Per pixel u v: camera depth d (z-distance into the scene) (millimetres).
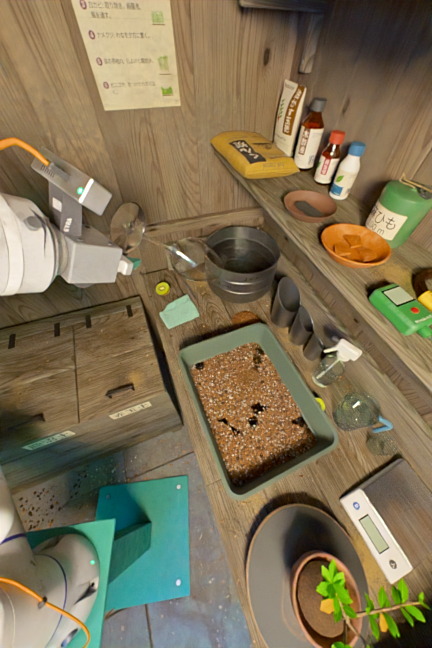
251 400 733
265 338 817
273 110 775
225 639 987
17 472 967
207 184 877
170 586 1056
